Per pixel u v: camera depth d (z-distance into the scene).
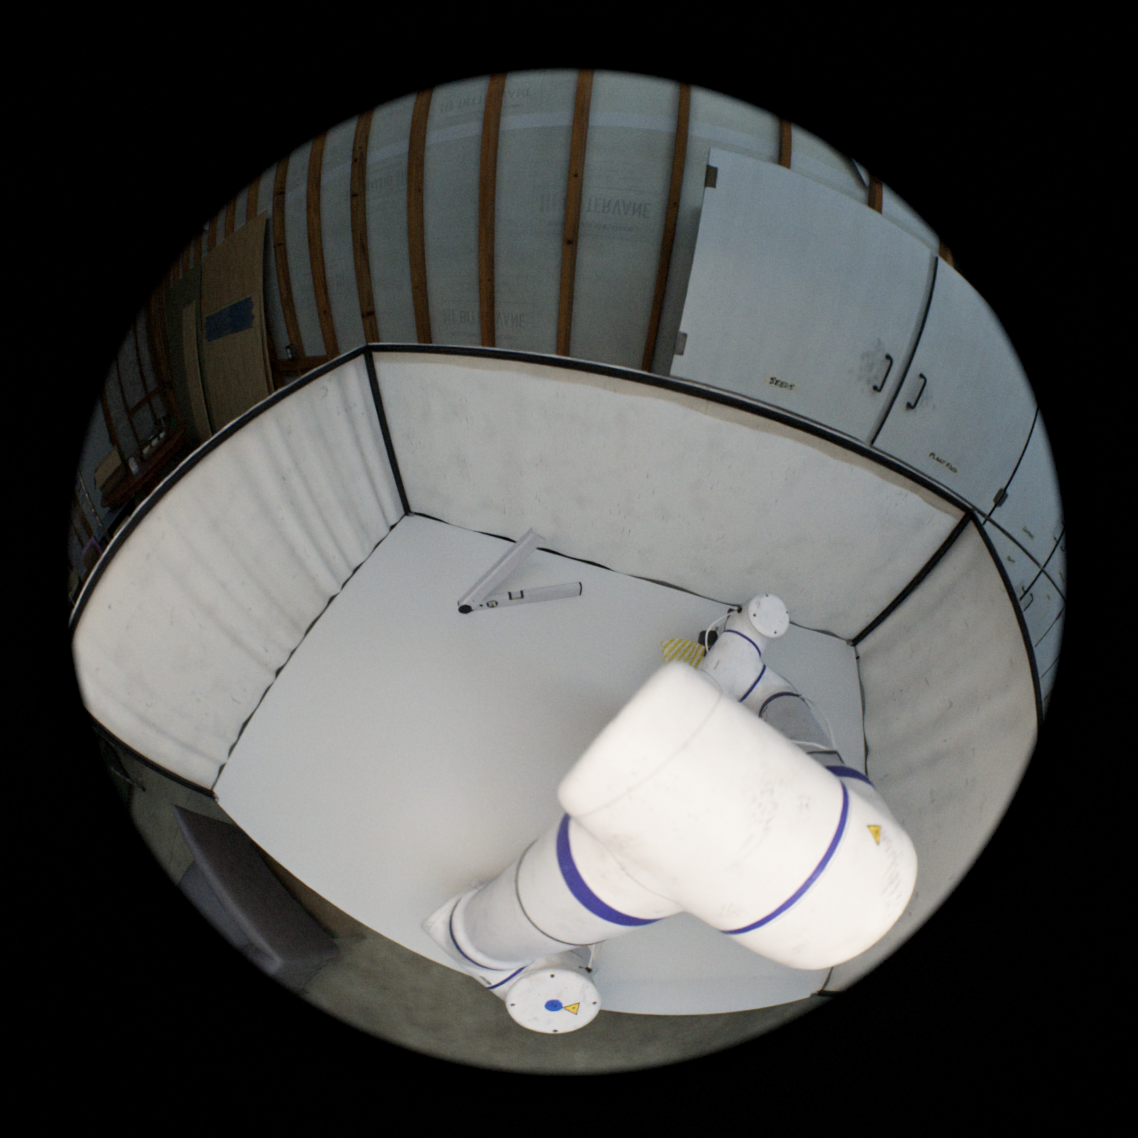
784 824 0.146
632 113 0.661
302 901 0.966
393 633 1.093
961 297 0.346
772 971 0.473
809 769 0.173
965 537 0.666
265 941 0.425
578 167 0.900
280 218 1.134
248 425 0.657
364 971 0.801
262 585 0.842
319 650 1.023
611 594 1.256
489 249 1.282
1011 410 0.435
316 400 0.846
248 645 0.827
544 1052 0.602
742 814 0.153
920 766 0.621
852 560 0.945
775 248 0.555
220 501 0.648
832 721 0.967
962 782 0.437
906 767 0.678
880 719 0.876
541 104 0.675
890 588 0.952
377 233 1.301
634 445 0.952
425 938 0.554
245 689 0.818
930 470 0.738
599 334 1.516
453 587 1.229
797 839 0.140
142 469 1.558
